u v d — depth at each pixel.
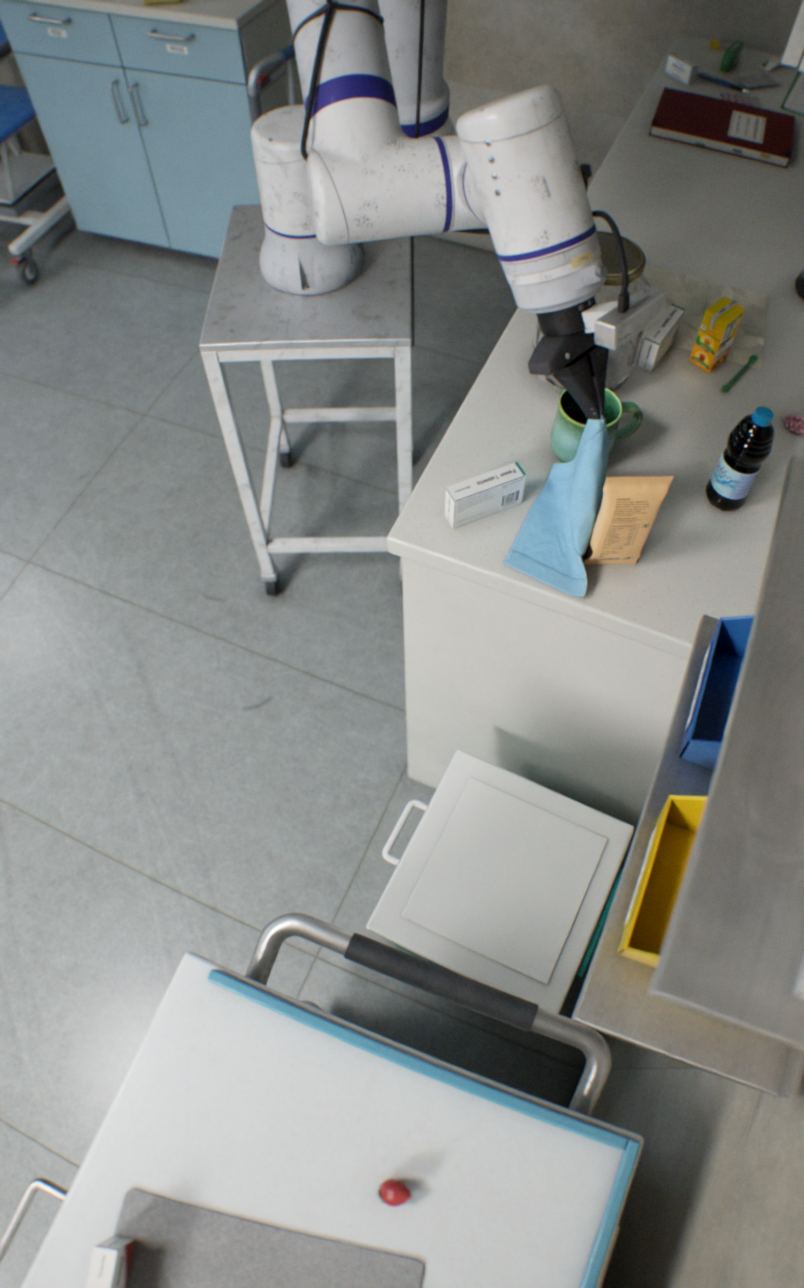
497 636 1.147
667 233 1.379
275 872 1.733
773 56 1.781
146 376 2.464
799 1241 0.514
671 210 1.417
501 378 1.184
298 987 1.618
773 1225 0.558
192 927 1.674
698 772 0.753
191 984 0.719
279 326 1.372
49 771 1.840
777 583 0.556
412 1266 0.604
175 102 2.147
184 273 2.722
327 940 0.796
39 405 2.414
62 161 2.491
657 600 0.998
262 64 1.917
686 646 0.971
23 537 2.166
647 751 1.254
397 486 2.237
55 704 1.922
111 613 2.045
